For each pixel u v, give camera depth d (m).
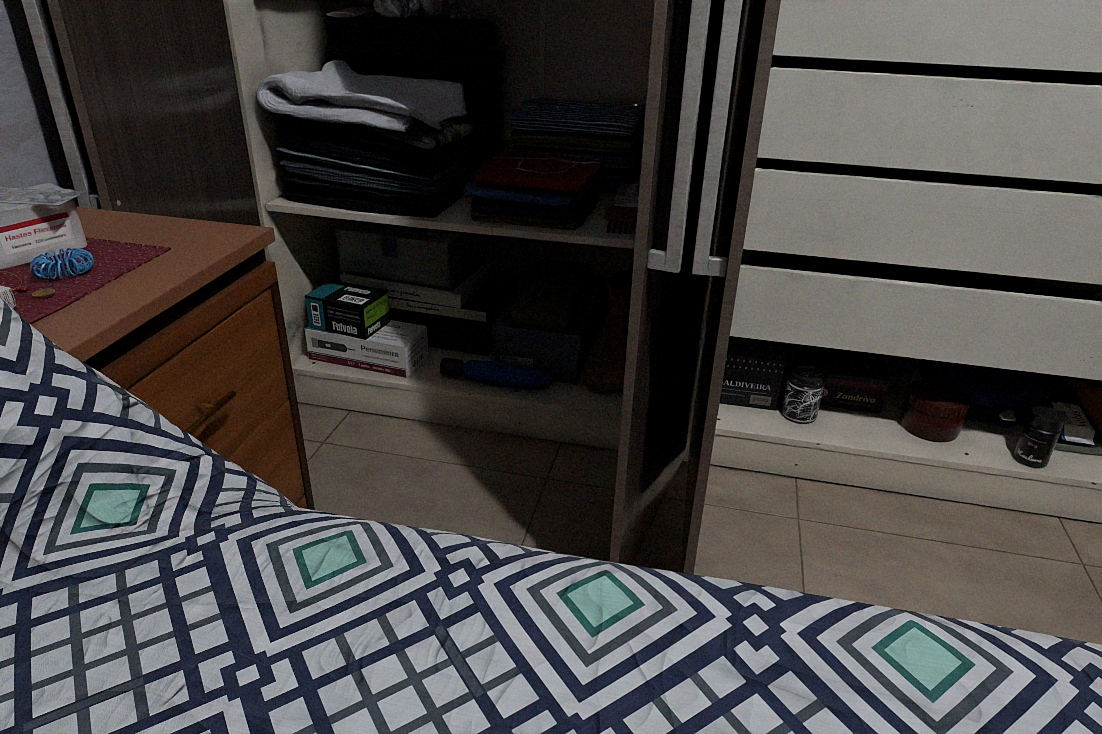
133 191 1.133
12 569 0.406
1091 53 1.146
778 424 1.588
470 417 1.700
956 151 1.249
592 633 0.388
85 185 1.083
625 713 0.350
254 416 0.990
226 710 0.349
